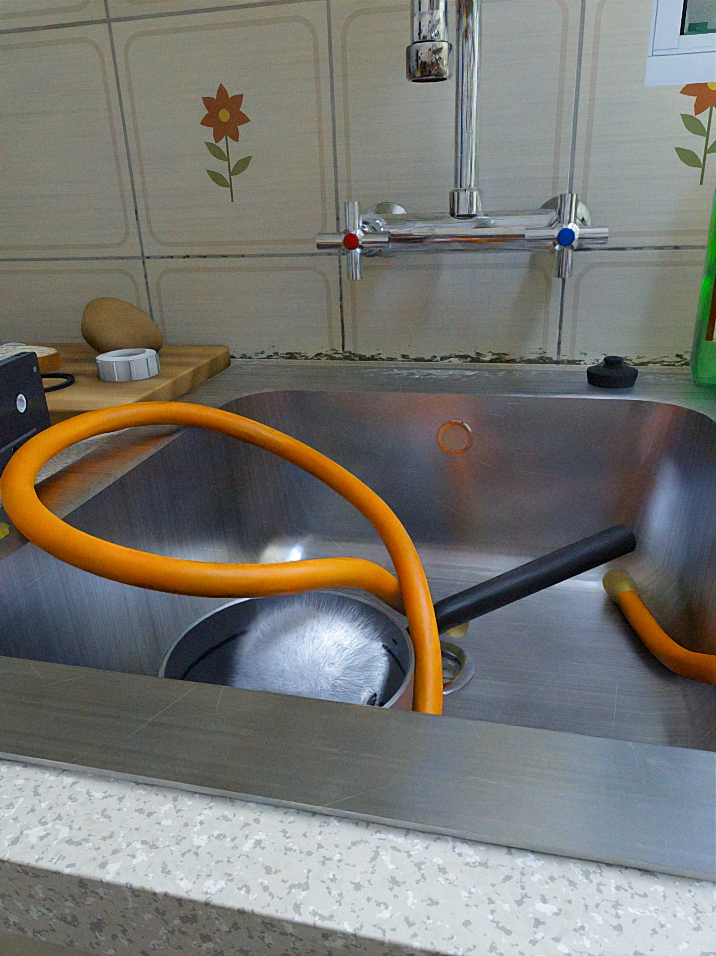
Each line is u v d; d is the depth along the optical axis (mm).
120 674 246
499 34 556
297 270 665
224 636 443
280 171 635
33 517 339
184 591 323
